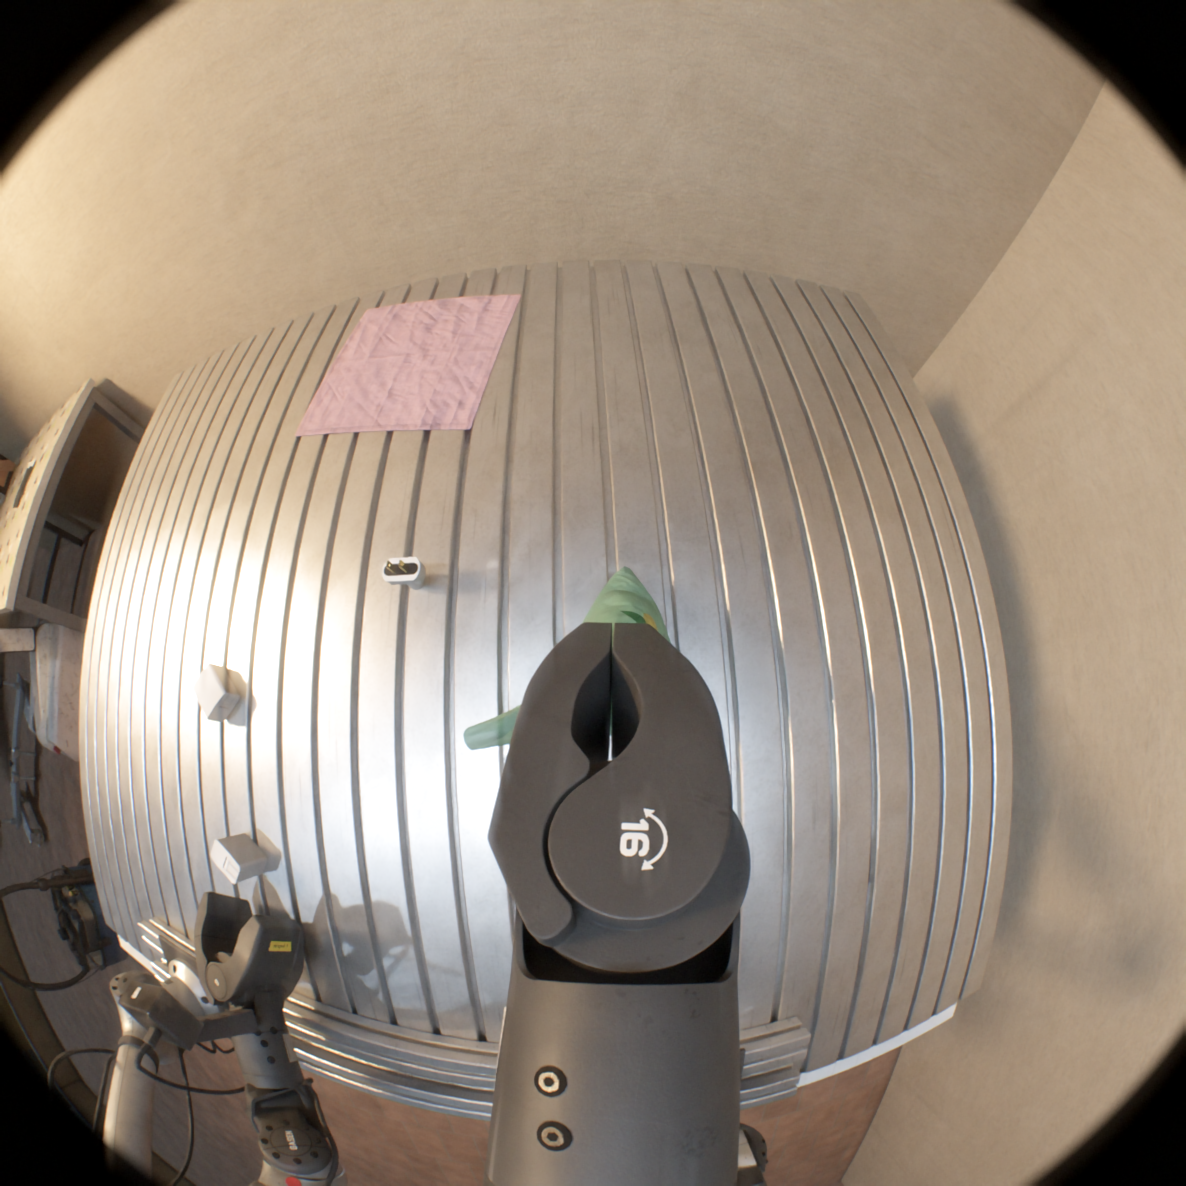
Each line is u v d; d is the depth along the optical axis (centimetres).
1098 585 44.5
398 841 31.9
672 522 40.0
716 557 40.4
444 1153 51.9
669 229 64.0
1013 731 69.3
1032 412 56.2
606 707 17.0
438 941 29.1
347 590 38.3
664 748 11.3
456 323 48.7
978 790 31.7
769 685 35.8
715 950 10.1
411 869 32.2
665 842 9.0
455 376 45.6
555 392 46.1
